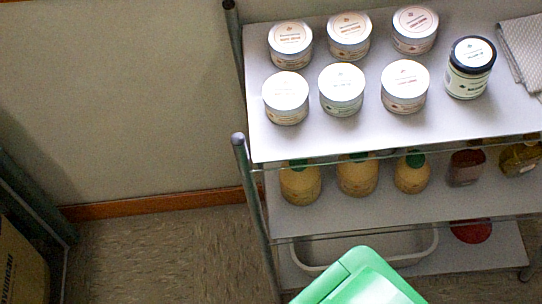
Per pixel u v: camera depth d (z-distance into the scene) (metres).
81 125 1.642
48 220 1.887
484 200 1.482
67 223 1.973
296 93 1.159
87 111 1.592
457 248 1.807
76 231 2.042
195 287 1.955
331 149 1.163
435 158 1.542
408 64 1.171
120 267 2.004
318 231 1.475
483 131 1.157
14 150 1.717
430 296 1.890
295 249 1.726
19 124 1.617
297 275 1.803
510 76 1.208
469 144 1.357
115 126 1.658
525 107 1.174
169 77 1.502
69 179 1.874
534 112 1.168
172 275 1.978
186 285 1.960
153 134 1.706
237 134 1.103
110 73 1.472
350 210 1.494
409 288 1.125
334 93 1.153
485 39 1.137
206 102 1.600
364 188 1.464
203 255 2.001
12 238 1.725
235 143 1.097
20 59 1.408
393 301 1.076
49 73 1.456
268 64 1.264
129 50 1.409
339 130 1.181
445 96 1.198
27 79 1.468
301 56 1.221
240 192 2.005
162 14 1.322
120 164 1.826
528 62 1.200
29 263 1.828
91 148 1.740
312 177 1.437
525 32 1.226
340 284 1.137
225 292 1.940
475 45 1.132
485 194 1.489
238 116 1.666
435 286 1.903
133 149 1.762
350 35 1.212
